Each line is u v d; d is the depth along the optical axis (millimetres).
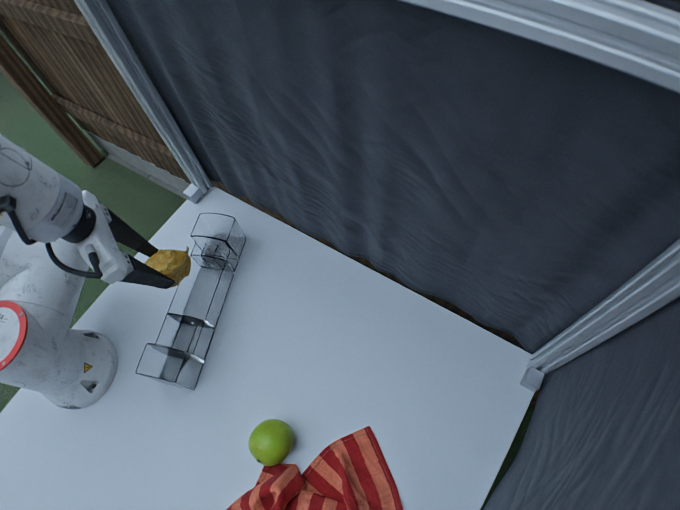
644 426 309
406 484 609
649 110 267
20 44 1597
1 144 346
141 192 2101
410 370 691
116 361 729
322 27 371
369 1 324
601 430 382
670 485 234
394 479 614
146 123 1584
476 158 403
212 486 625
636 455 295
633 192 327
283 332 738
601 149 316
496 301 622
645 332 389
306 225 797
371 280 774
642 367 368
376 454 631
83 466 648
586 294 476
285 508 586
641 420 319
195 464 642
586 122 308
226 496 617
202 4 438
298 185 672
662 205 323
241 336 740
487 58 308
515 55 292
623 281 415
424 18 310
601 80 274
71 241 466
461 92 349
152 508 613
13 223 374
